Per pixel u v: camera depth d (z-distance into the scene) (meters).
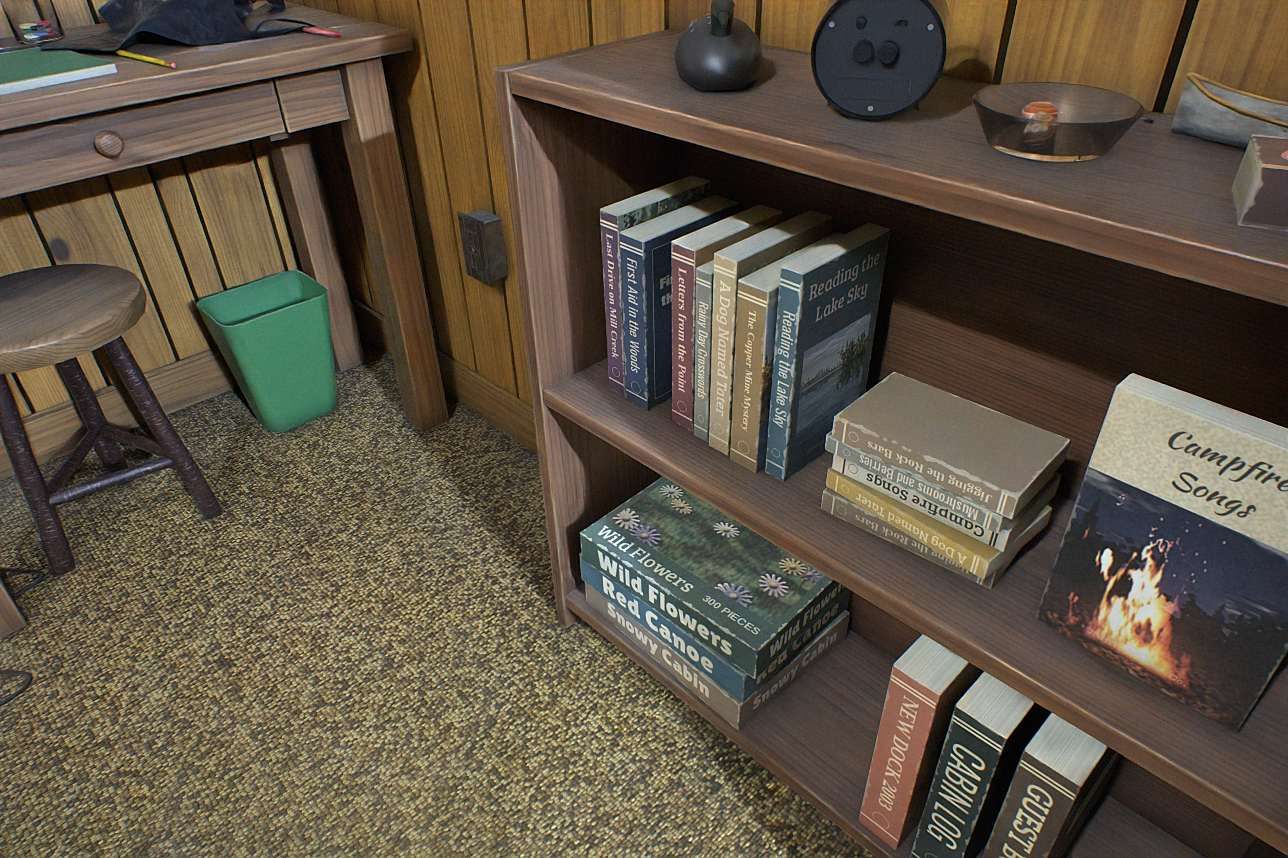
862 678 1.128
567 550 1.222
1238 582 0.589
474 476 1.612
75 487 1.390
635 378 0.995
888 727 0.856
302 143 1.666
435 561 1.427
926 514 0.775
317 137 1.791
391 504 1.551
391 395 1.850
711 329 0.871
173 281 1.715
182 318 1.756
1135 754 0.641
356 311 2.019
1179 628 0.636
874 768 0.902
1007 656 0.703
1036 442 0.747
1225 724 0.641
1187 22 0.646
